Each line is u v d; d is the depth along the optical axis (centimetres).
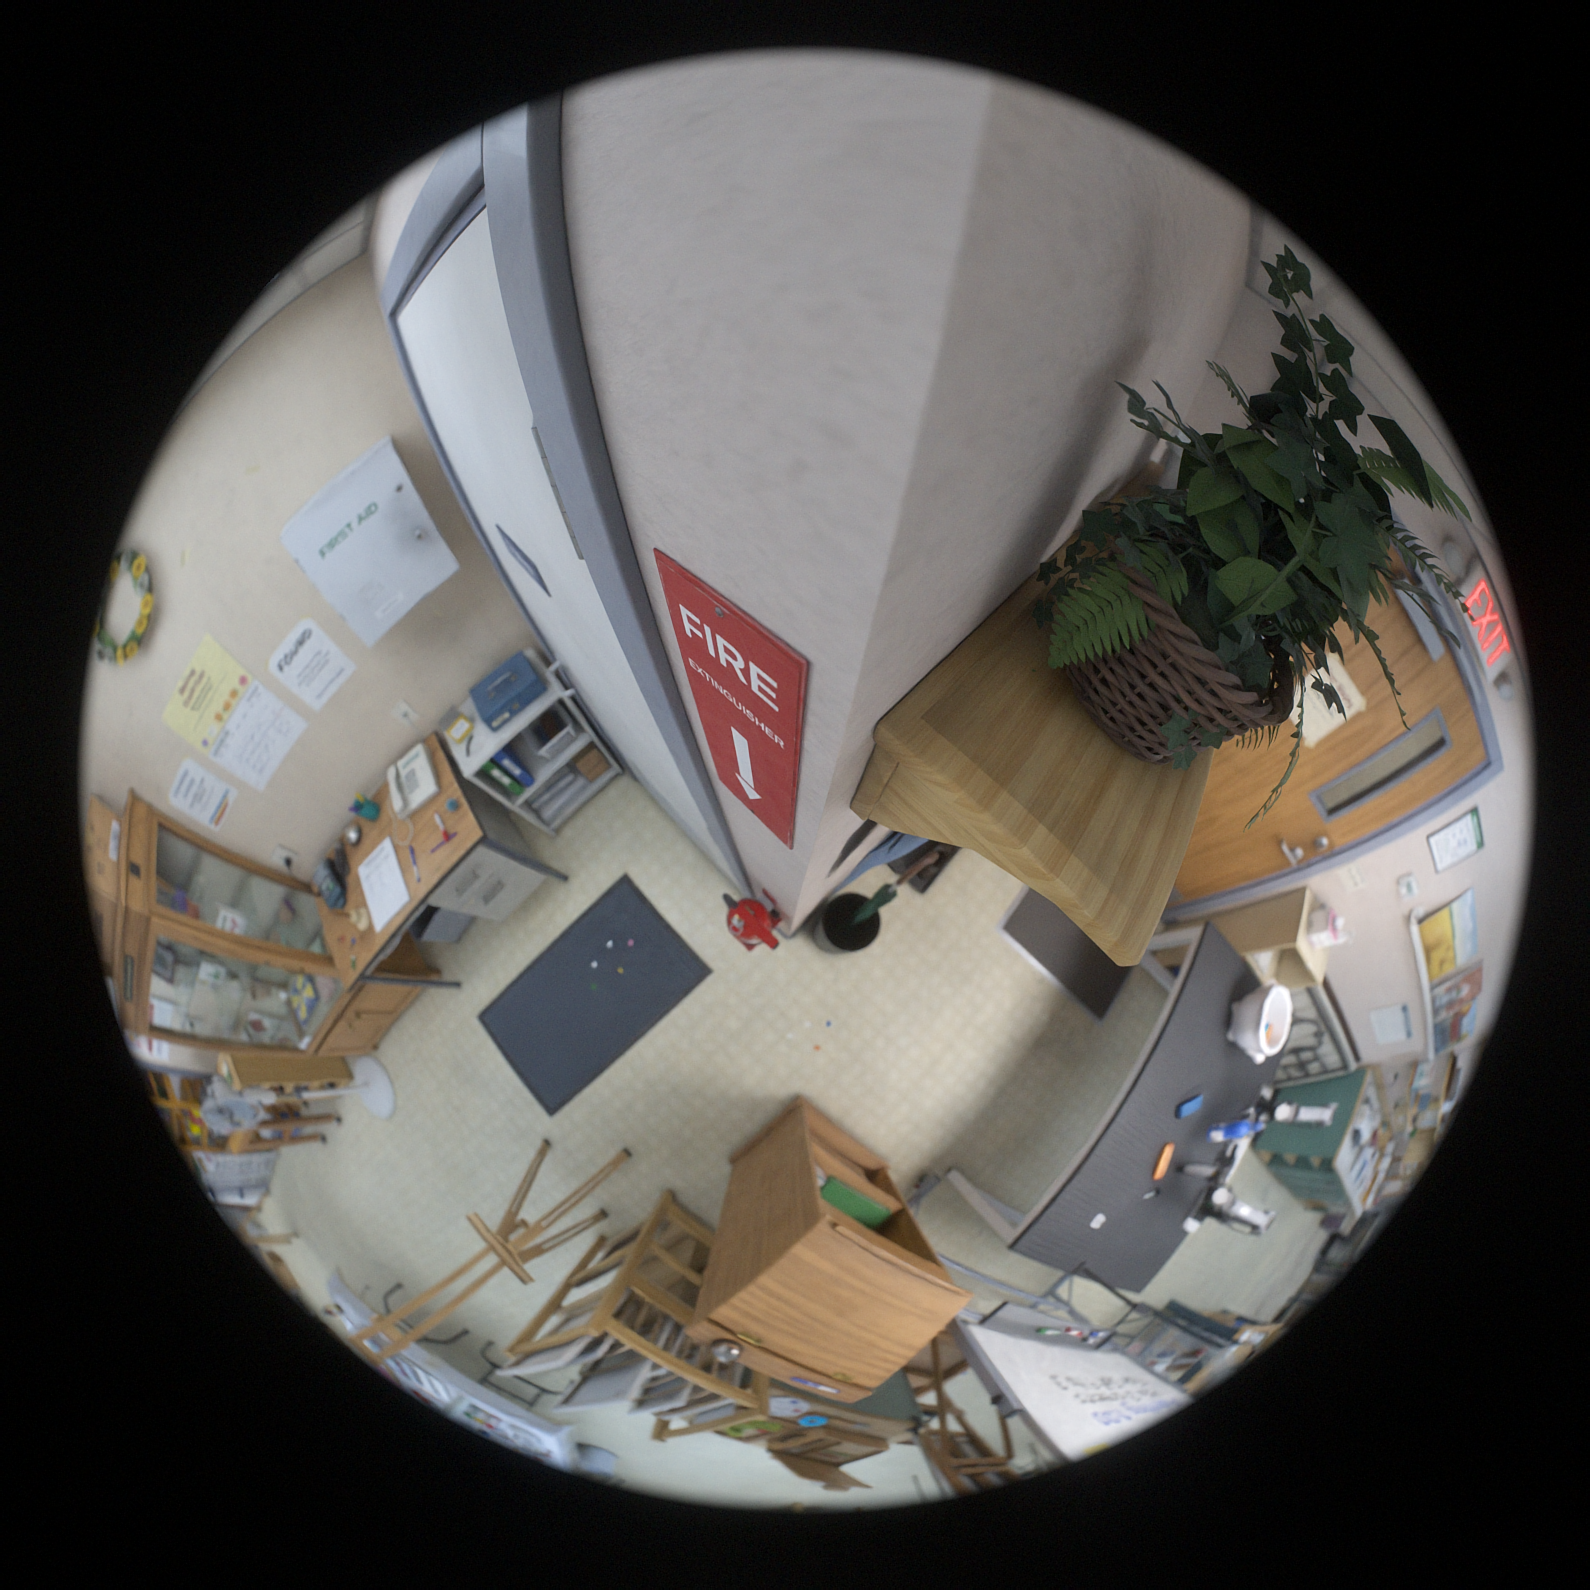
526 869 151.1
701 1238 111.7
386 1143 109.4
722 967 175.2
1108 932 18.9
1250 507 10.4
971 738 22.8
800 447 9.7
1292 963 105.1
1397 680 41.3
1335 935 78.0
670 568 19.9
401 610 82.9
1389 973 58.2
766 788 34.8
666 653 31.0
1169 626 14.9
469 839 114.9
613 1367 35.0
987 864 199.2
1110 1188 81.6
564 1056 152.1
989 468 10.9
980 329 5.5
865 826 67.2
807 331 6.6
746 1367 55.0
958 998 174.0
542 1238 108.2
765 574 15.3
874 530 10.3
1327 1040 96.3
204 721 39.0
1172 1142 86.0
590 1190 104.7
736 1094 153.6
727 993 170.9
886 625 14.2
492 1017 154.2
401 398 48.5
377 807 113.6
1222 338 32.3
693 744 43.4
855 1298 50.3
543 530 34.5
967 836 26.4
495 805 166.1
